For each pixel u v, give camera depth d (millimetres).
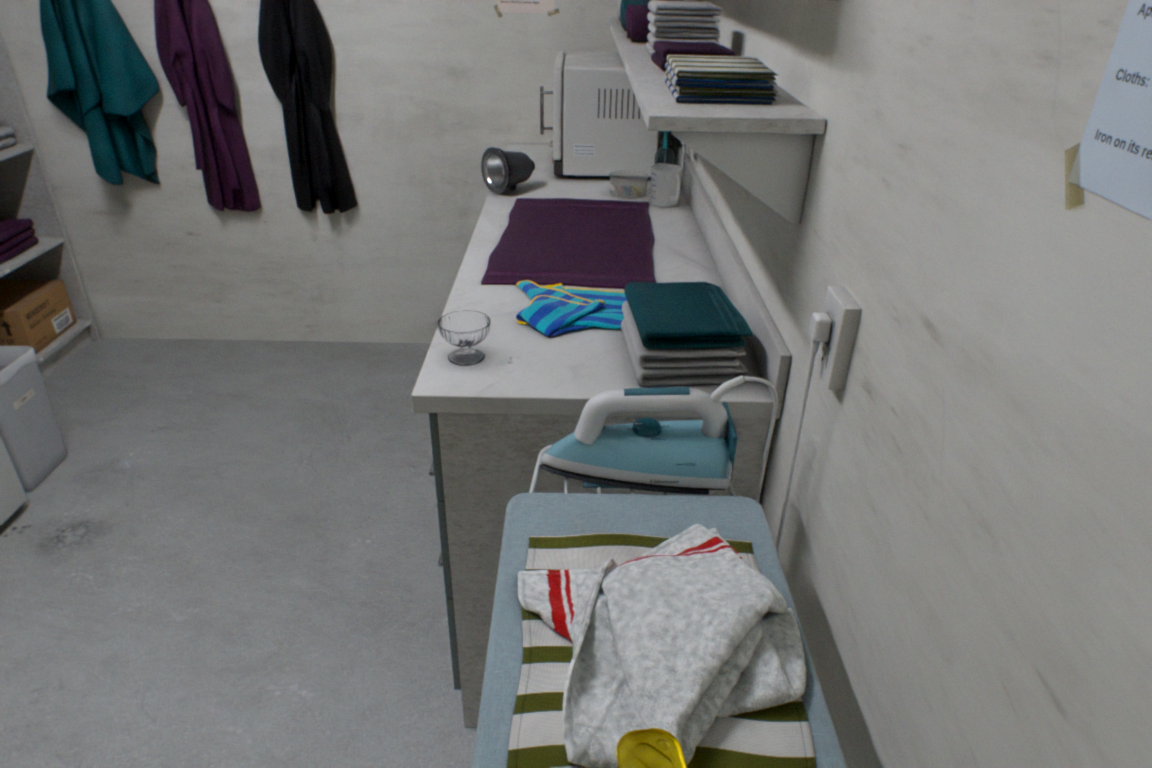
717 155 1163
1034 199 598
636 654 792
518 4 2753
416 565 2204
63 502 2425
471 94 2911
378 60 2853
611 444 1126
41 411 2496
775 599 850
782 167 1171
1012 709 616
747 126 1101
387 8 2765
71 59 2766
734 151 1160
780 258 1336
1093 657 522
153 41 2826
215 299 3344
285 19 2711
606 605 870
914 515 797
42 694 1806
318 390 3062
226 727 1738
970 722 679
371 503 2446
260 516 2382
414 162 3040
